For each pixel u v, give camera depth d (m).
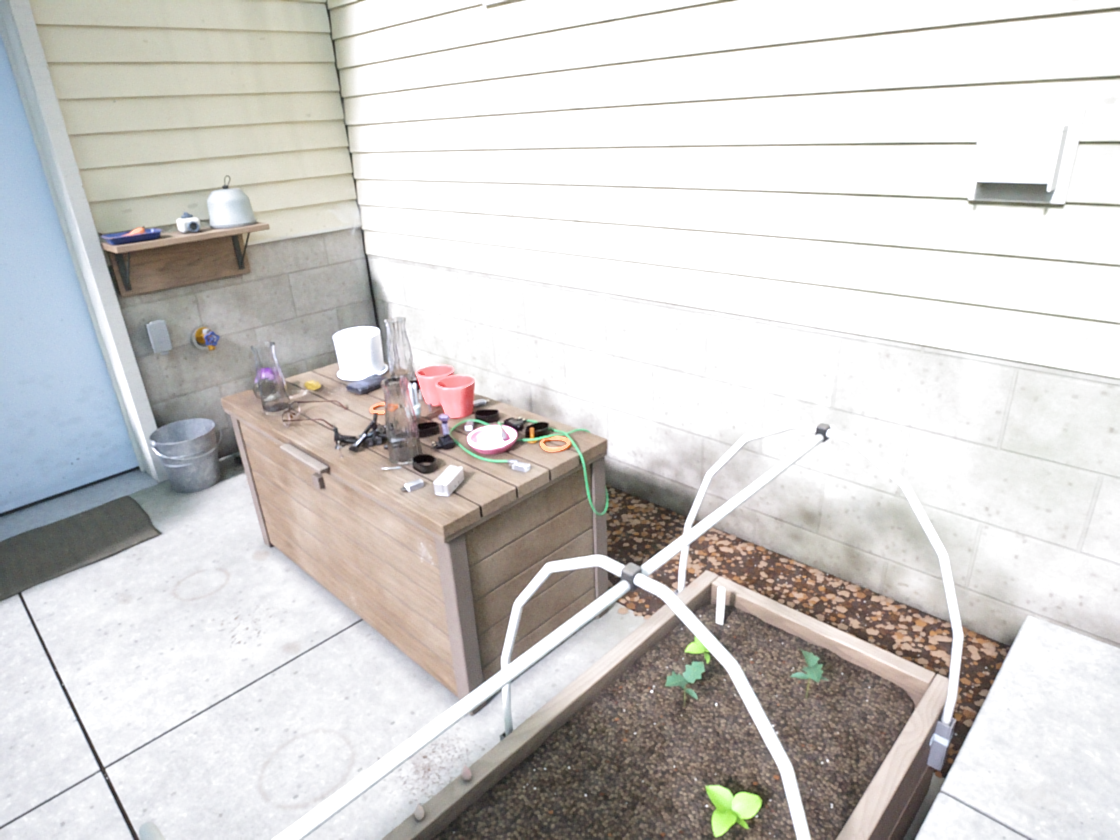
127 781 1.512
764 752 1.184
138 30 2.440
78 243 2.485
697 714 1.274
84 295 2.632
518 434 1.786
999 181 1.382
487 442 1.731
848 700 1.284
